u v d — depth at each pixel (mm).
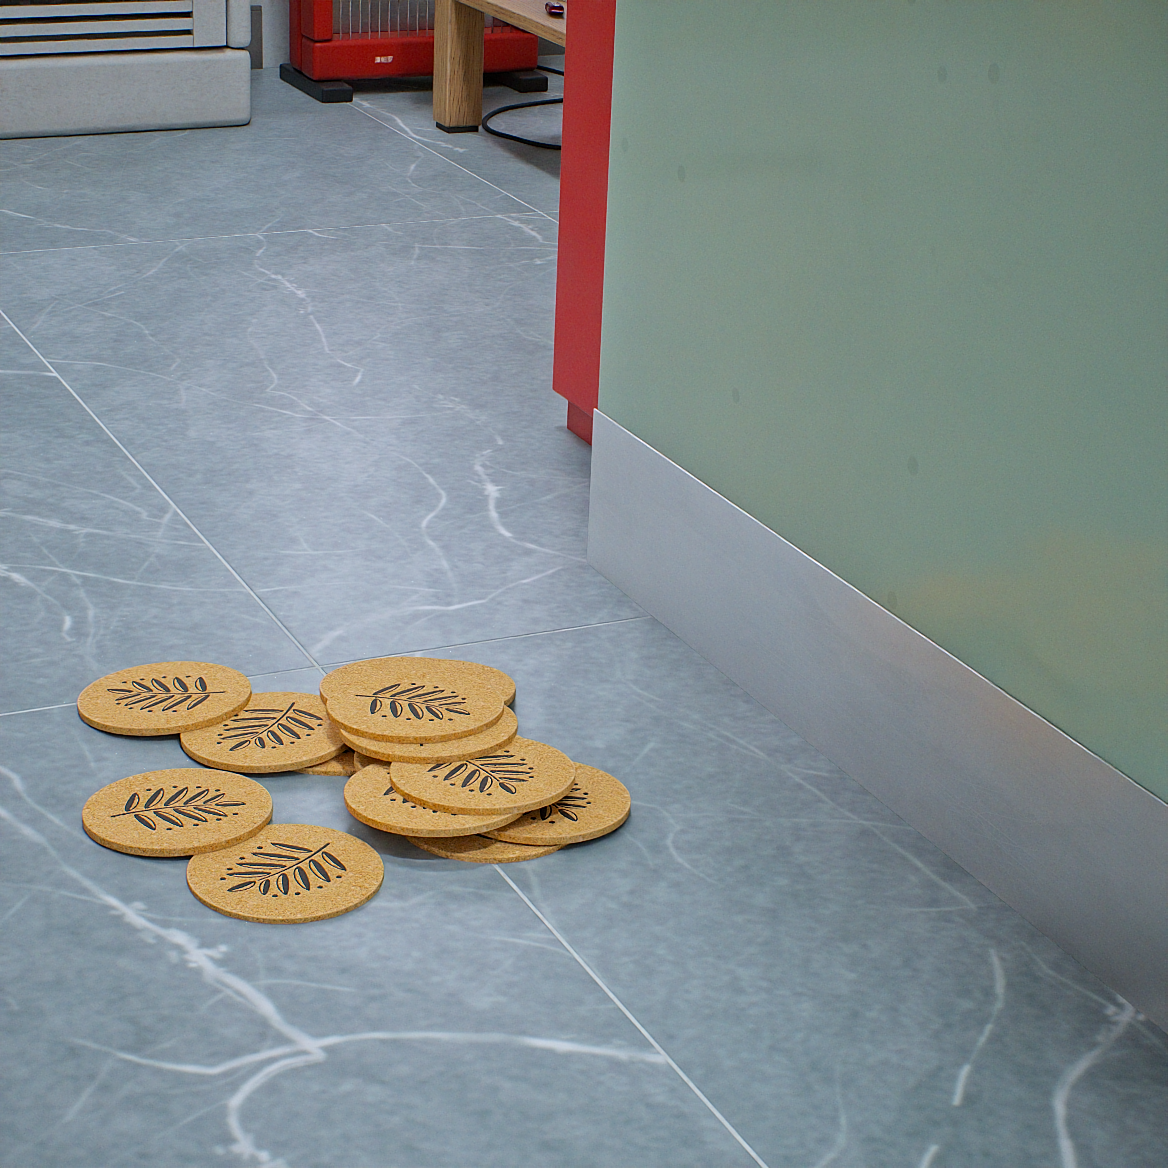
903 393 1327
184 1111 1098
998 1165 1086
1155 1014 1195
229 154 2785
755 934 1259
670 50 1511
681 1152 1085
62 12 2781
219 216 2532
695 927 1263
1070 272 1183
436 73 2928
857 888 1307
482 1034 1165
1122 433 1163
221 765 1396
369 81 3189
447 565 1695
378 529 1752
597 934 1253
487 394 2039
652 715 1490
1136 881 1195
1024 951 1254
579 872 1310
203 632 1576
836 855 1339
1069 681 1226
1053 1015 1200
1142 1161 1093
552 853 1328
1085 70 1153
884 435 1349
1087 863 1229
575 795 1373
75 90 2815
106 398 1990
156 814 1338
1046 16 1174
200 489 1810
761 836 1355
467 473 1864
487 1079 1131
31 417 1941
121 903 1262
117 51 2840
